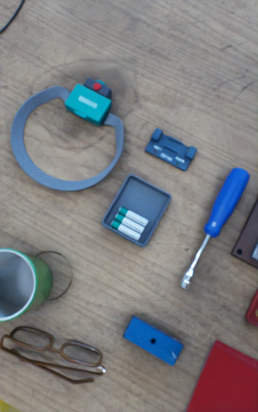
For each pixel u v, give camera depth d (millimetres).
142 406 453
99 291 482
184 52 562
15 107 536
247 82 554
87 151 524
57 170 516
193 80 552
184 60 559
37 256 490
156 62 557
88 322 473
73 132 529
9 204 504
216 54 563
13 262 481
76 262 489
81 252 492
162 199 507
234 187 486
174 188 515
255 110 544
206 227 485
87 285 483
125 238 491
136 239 485
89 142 527
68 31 565
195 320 477
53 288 481
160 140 525
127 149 526
